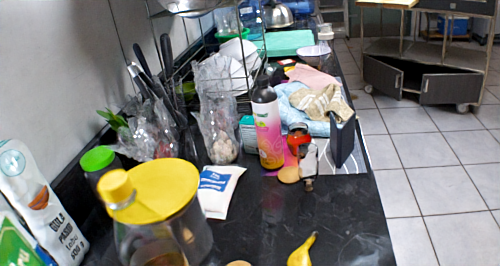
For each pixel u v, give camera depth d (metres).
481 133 1.925
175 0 0.833
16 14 0.444
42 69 0.515
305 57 1.147
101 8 0.694
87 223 0.582
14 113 0.450
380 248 0.452
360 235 0.482
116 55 0.766
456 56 2.189
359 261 0.439
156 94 0.820
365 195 0.560
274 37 1.492
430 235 1.312
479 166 1.646
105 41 0.716
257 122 0.605
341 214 0.529
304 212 0.547
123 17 0.794
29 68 0.482
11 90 0.443
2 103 0.424
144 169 0.497
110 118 0.685
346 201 0.555
